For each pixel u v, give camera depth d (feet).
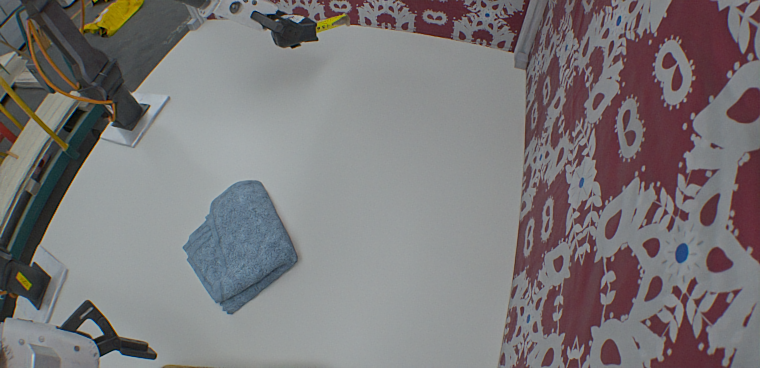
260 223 1.464
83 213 1.618
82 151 5.204
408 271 1.461
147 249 1.508
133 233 1.553
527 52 2.087
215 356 1.262
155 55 6.637
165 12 7.851
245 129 1.890
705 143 0.393
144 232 1.557
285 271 1.450
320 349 1.295
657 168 0.536
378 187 1.675
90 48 1.414
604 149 0.799
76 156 4.146
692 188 0.418
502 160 1.749
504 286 1.415
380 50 2.228
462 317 1.355
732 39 0.310
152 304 1.363
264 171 1.735
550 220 1.133
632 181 0.628
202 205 1.637
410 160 1.753
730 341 0.257
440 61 2.161
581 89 1.036
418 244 1.523
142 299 1.372
